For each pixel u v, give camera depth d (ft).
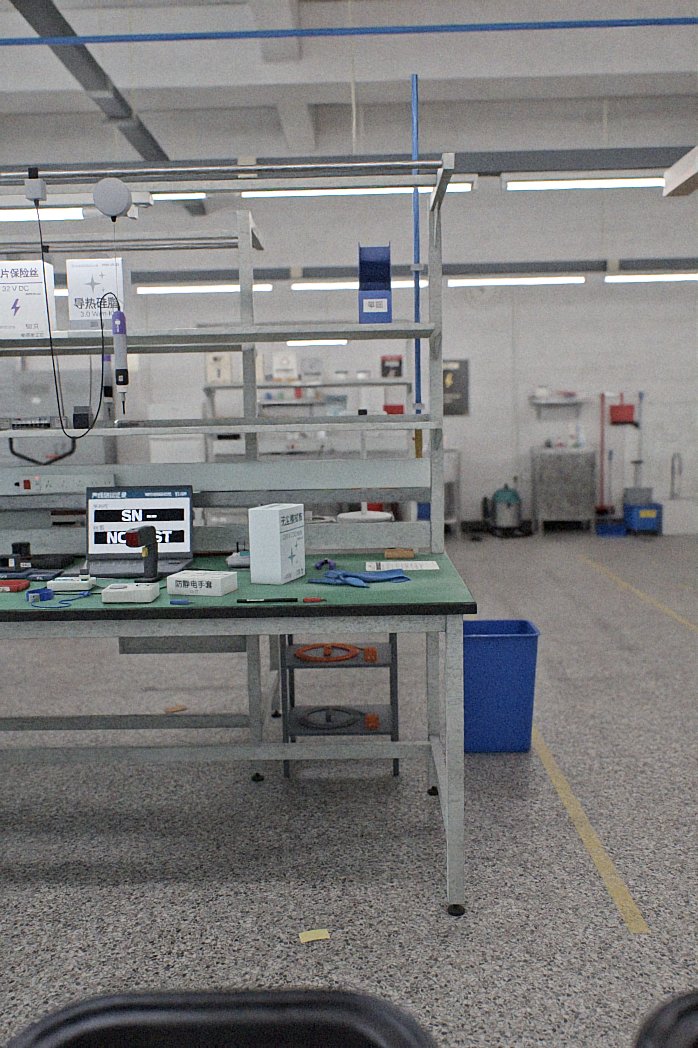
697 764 10.192
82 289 8.266
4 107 23.832
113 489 8.918
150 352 10.121
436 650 9.318
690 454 30.813
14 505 9.290
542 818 8.905
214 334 8.241
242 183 7.985
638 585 20.939
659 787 9.586
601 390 30.634
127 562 8.716
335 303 30.464
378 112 29.703
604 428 30.785
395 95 23.555
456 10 22.259
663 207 29.884
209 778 10.085
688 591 20.109
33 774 10.309
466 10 22.254
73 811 9.296
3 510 9.711
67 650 15.985
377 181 7.960
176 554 8.866
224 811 9.219
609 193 29.864
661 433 30.747
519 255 30.158
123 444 31.173
